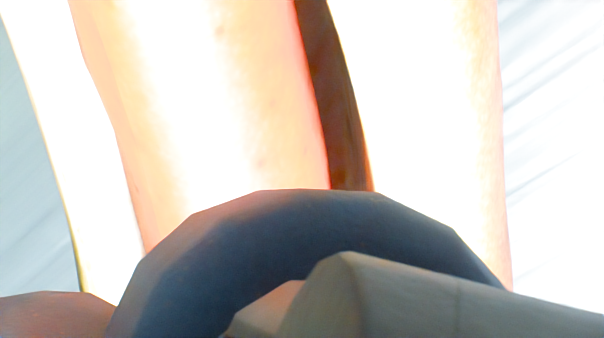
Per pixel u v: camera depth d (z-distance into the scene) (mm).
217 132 160
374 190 163
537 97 187
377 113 155
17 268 253
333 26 188
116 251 187
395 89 153
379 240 102
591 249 199
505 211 179
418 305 55
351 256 59
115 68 157
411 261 102
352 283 56
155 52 154
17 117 229
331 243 101
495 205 172
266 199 104
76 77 174
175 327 100
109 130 180
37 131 229
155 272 105
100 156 180
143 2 150
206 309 100
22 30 168
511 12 181
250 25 156
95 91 176
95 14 153
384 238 102
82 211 183
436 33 151
